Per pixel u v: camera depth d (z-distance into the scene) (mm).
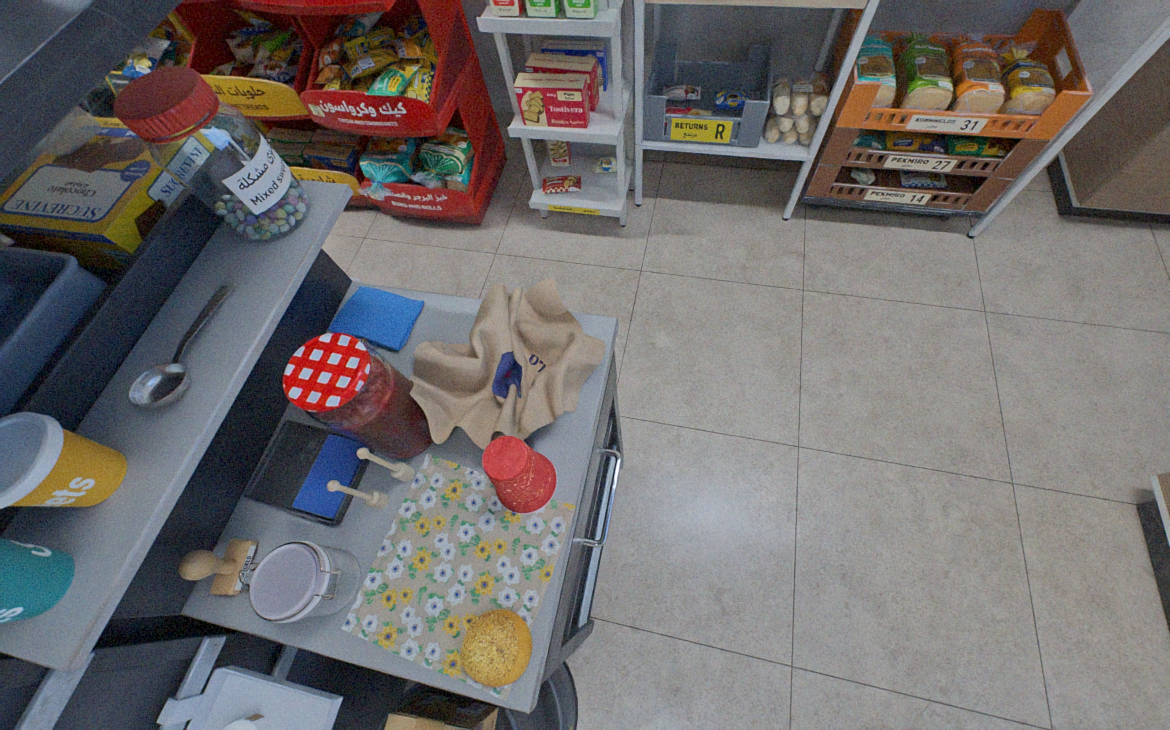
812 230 1776
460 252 1875
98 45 254
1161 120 1357
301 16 1436
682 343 1613
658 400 1530
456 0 1479
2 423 348
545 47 1415
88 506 386
